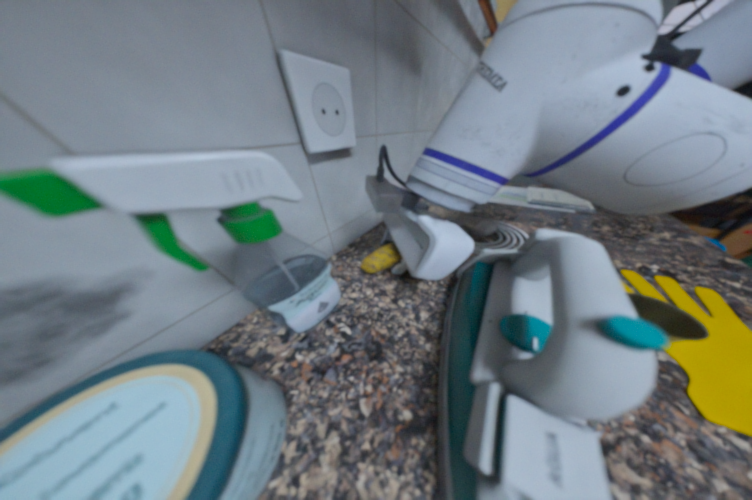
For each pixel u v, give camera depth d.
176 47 0.103
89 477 0.077
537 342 0.132
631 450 0.131
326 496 0.117
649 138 0.126
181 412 0.094
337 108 0.193
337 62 0.182
